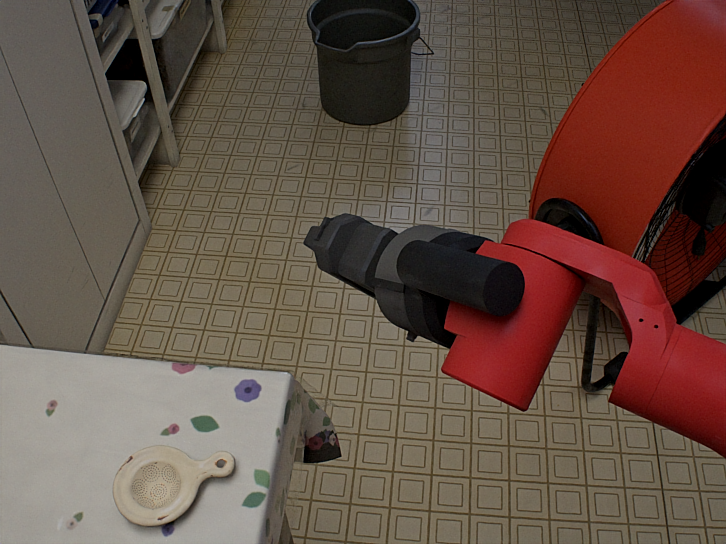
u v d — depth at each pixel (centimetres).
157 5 194.4
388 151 212.3
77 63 144.4
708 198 132.2
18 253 127.8
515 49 247.3
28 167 129.1
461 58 243.9
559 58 243.5
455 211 195.5
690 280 157.1
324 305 175.3
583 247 47.2
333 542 137.0
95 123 155.2
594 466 146.1
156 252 187.7
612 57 122.4
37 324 136.2
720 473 143.8
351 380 161.2
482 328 48.2
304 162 209.8
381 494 143.4
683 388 43.2
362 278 60.0
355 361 164.6
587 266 46.8
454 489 143.8
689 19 120.7
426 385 160.0
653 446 148.6
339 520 139.9
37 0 126.3
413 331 57.0
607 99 121.5
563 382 159.7
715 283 171.3
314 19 212.1
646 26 122.0
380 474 146.3
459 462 147.7
